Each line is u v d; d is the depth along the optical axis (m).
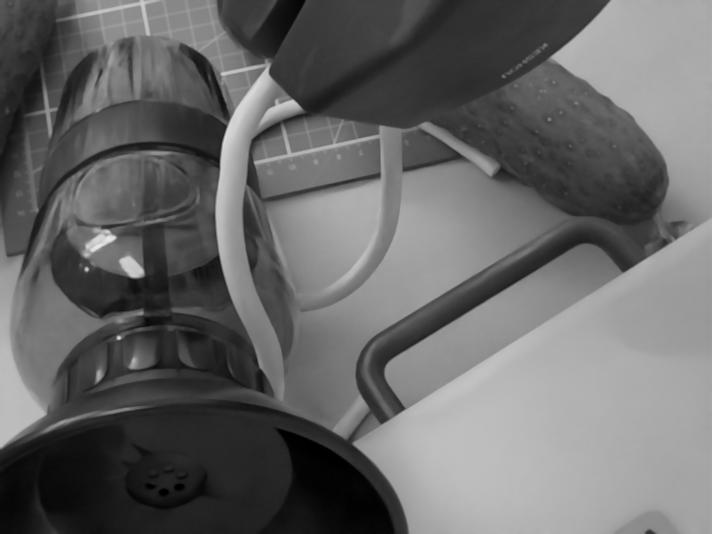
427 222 0.488
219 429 0.306
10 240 0.488
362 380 0.381
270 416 0.259
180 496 0.319
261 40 0.295
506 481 0.353
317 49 0.280
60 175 0.386
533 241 0.403
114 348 0.313
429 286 0.474
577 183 0.456
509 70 0.316
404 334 0.387
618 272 0.474
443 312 0.391
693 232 0.395
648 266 0.387
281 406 0.271
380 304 0.471
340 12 0.274
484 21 0.274
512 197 0.492
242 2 0.291
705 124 0.506
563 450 0.357
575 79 0.463
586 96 0.457
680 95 0.513
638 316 0.377
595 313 0.378
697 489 0.350
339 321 0.469
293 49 0.284
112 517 0.319
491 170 0.489
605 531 0.345
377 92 0.288
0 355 0.467
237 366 0.316
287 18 0.295
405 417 0.366
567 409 0.363
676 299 0.379
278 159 0.501
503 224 0.487
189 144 0.386
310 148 0.503
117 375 0.304
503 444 0.358
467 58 0.291
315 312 0.471
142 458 0.308
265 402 0.269
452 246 0.483
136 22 0.540
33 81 0.526
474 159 0.492
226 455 0.312
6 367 0.465
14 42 0.495
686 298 0.379
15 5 0.498
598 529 0.345
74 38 0.537
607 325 0.376
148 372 0.301
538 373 0.369
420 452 0.358
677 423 0.360
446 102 0.321
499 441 0.359
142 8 0.543
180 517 0.324
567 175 0.457
